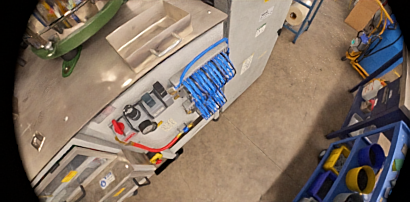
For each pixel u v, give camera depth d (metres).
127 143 0.462
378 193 0.409
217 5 0.494
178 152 1.347
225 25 0.544
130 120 0.415
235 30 0.579
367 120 0.856
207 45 0.509
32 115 0.313
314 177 1.029
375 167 0.685
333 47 1.863
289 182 1.199
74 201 0.409
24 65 0.410
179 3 0.476
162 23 0.429
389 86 0.809
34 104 0.329
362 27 1.956
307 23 2.074
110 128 0.418
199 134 1.413
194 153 1.341
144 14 0.379
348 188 0.706
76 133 0.295
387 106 0.722
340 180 0.710
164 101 0.440
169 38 0.360
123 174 0.462
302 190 0.982
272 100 1.538
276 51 1.817
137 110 0.405
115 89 0.337
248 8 0.529
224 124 1.448
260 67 1.312
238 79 1.068
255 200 1.153
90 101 0.326
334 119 1.422
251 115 1.478
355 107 1.272
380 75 1.430
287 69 1.699
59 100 0.331
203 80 0.551
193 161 1.311
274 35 0.985
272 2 0.626
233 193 1.187
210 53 0.517
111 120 0.400
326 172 0.943
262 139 1.375
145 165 0.610
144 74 0.356
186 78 0.489
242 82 1.204
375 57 1.331
